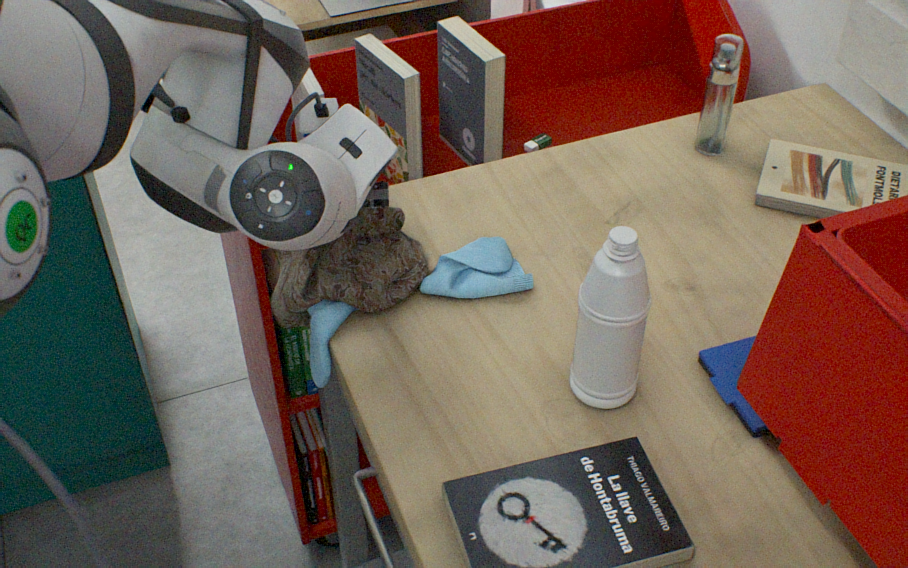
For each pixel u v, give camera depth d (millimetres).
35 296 1721
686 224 1250
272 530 2001
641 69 1711
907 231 867
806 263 840
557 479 950
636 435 1014
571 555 891
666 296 1158
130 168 2866
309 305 1134
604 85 1676
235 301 1922
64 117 588
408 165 1432
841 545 921
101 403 1923
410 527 939
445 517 946
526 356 1093
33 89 558
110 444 1997
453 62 1446
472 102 1438
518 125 1595
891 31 1277
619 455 969
